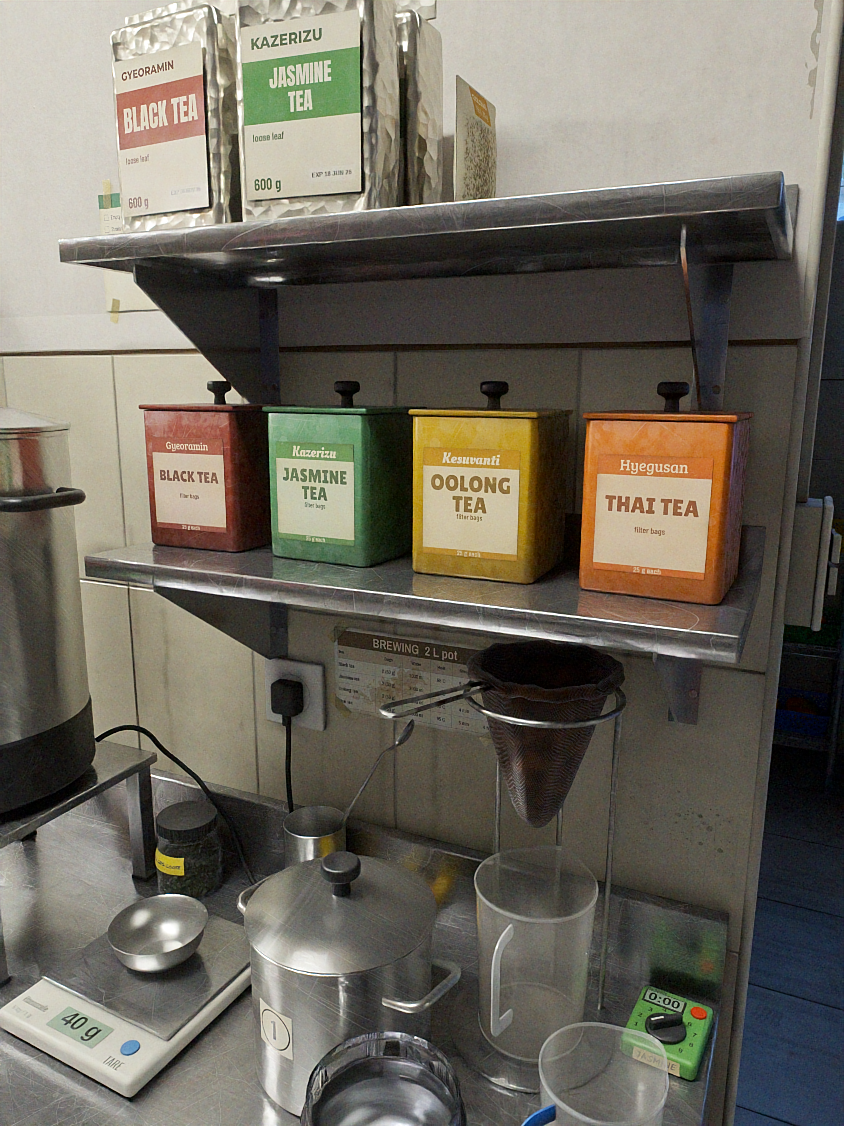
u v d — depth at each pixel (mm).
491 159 723
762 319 722
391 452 768
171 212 745
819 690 3373
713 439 606
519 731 694
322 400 926
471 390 850
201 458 811
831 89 670
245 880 1047
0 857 1094
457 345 847
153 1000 802
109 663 1147
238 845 1050
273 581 710
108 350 1041
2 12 1014
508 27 767
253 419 819
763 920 2330
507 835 930
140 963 812
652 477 631
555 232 674
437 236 695
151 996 807
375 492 750
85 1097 726
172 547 847
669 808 843
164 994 810
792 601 781
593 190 541
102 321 1038
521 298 809
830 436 3183
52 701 882
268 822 1038
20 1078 745
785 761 3330
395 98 674
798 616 781
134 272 748
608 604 633
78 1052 745
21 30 1007
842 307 3086
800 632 3039
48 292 1067
